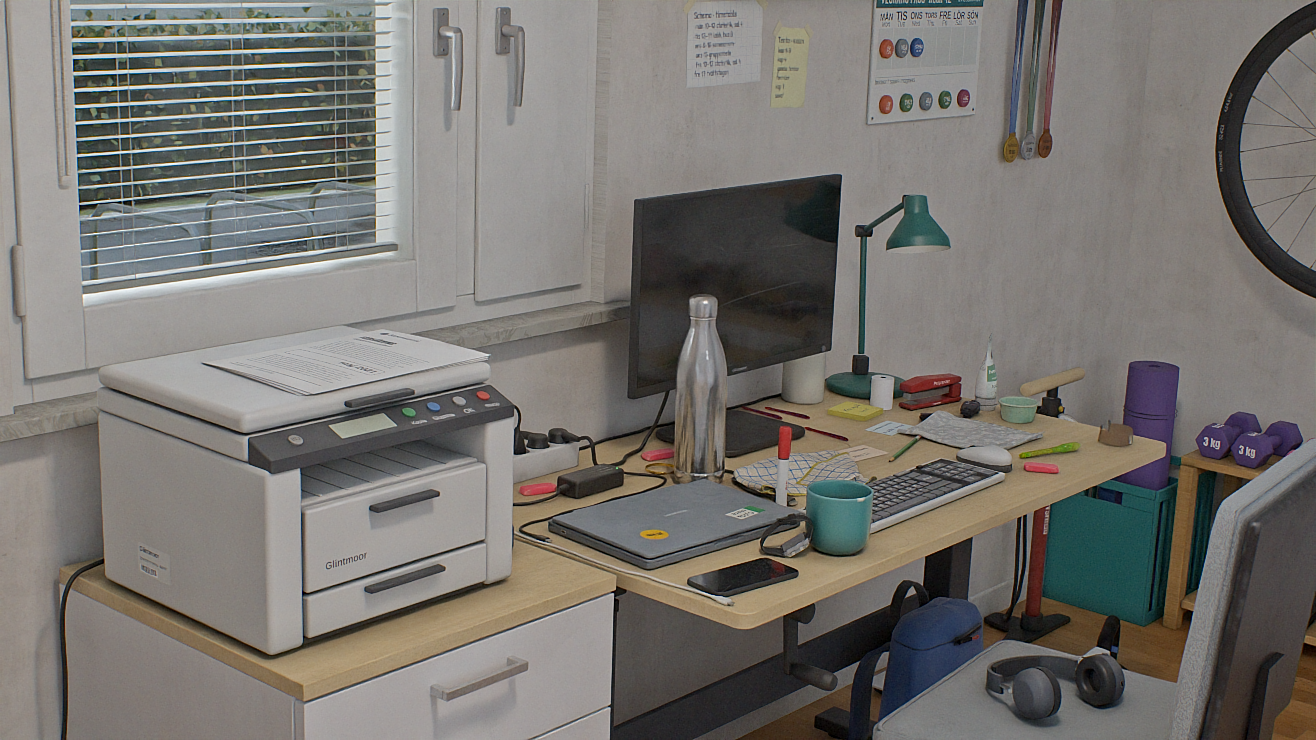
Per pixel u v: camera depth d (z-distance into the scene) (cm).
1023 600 444.1
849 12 346.3
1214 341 442.4
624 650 330.8
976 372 407.9
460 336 279.8
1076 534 437.6
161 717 223.8
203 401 208.8
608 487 279.0
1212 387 444.7
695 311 275.7
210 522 211.1
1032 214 413.7
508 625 225.6
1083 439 317.6
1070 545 439.2
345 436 210.6
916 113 368.6
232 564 209.4
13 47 221.1
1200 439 420.2
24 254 227.4
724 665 355.4
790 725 369.1
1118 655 411.5
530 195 293.1
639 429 322.3
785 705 373.1
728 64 321.8
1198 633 232.5
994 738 258.0
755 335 309.2
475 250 287.4
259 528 204.6
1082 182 428.8
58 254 231.0
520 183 290.9
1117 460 305.2
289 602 207.7
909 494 276.1
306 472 220.8
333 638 215.2
